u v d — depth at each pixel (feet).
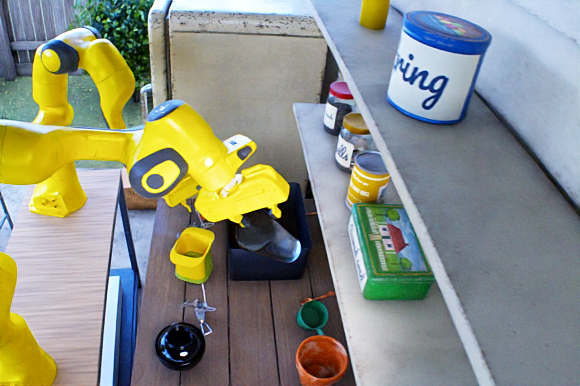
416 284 2.366
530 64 1.881
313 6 3.223
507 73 2.047
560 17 1.632
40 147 2.267
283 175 6.095
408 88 1.943
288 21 4.761
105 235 5.027
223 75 5.072
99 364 3.831
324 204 3.051
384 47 2.675
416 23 1.826
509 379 1.011
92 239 4.956
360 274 2.514
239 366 3.591
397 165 1.682
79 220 5.164
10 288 2.999
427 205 1.512
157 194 2.584
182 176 2.601
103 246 4.894
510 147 1.892
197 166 2.640
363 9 2.902
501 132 1.991
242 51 4.912
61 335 3.959
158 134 2.477
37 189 5.130
